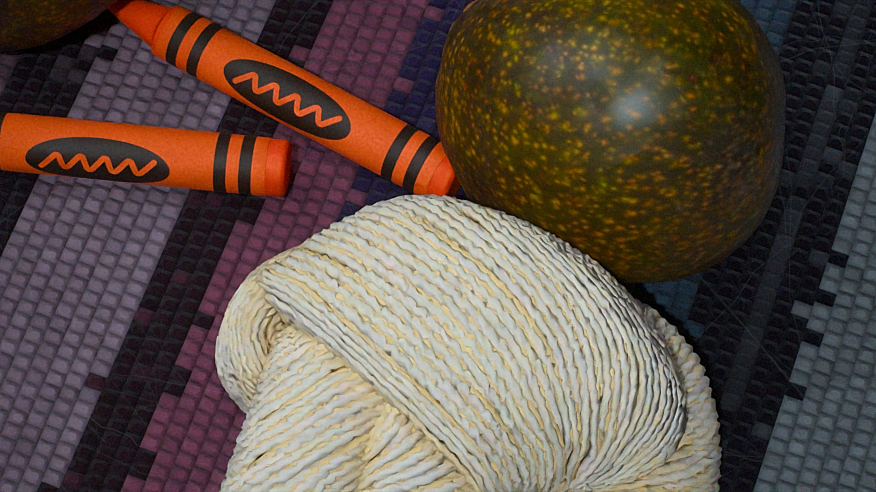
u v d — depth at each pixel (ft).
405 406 1.414
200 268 1.654
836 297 1.653
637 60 1.428
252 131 1.699
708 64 1.433
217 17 1.738
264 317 1.475
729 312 1.647
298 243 1.663
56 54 1.724
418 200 1.445
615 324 1.405
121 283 1.648
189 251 1.659
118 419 1.606
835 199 1.684
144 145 1.642
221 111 1.705
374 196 1.678
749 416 1.615
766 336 1.640
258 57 1.672
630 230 1.464
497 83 1.476
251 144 1.644
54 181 1.680
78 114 1.703
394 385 1.411
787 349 1.636
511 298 1.402
